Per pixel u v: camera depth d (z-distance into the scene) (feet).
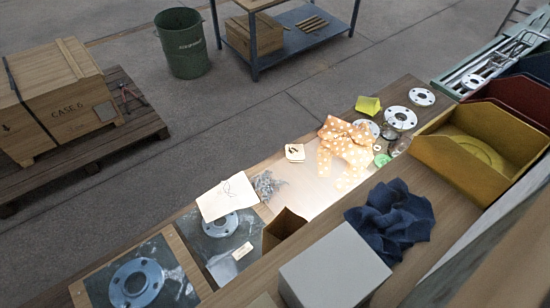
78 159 7.155
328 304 1.639
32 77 6.536
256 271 2.154
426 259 2.236
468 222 2.426
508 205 1.413
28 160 6.911
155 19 8.781
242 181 4.047
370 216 2.291
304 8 11.756
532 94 2.937
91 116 7.192
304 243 2.287
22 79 6.489
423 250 2.277
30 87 6.342
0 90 6.264
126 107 8.121
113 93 8.567
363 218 2.259
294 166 4.220
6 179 6.775
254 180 4.064
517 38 5.977
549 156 1.772
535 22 6.701
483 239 1.251
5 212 6.550
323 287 1.691
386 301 2.055
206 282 3.044
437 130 3.010
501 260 0.696
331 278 1.721
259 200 3.894
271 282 2.111
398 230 2.223
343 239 1.863
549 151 2.285
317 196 3.939
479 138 2.915
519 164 2.733
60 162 7.090
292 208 3.825
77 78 6.553
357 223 2.375
